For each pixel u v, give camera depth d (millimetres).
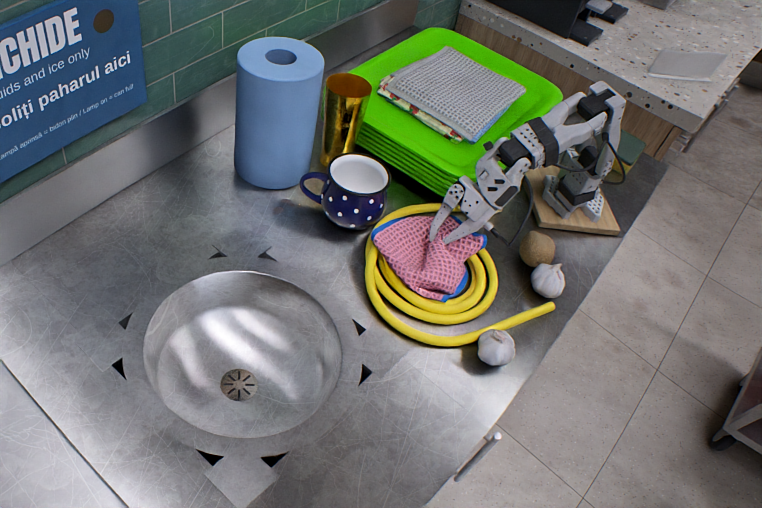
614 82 1122
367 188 890
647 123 1111
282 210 901
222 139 1005
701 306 1779
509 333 751
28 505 462
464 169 844
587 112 665
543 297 780
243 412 821
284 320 865
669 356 1677
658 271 1882
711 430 1515
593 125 652
